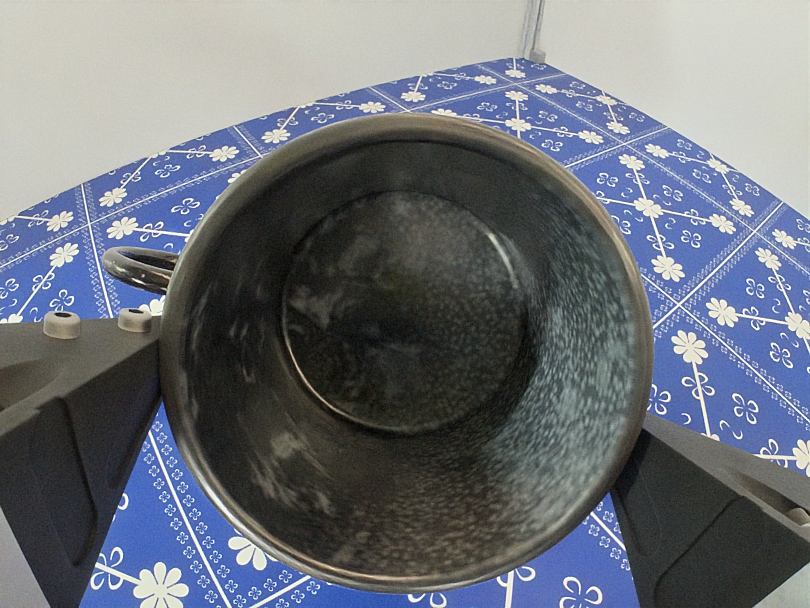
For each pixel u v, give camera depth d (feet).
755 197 1.529
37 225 1.270
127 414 0.213
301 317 0.481
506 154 0.235
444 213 0.474
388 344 0.487
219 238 0.239
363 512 0.332
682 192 1.494
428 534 0.309
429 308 0.484
